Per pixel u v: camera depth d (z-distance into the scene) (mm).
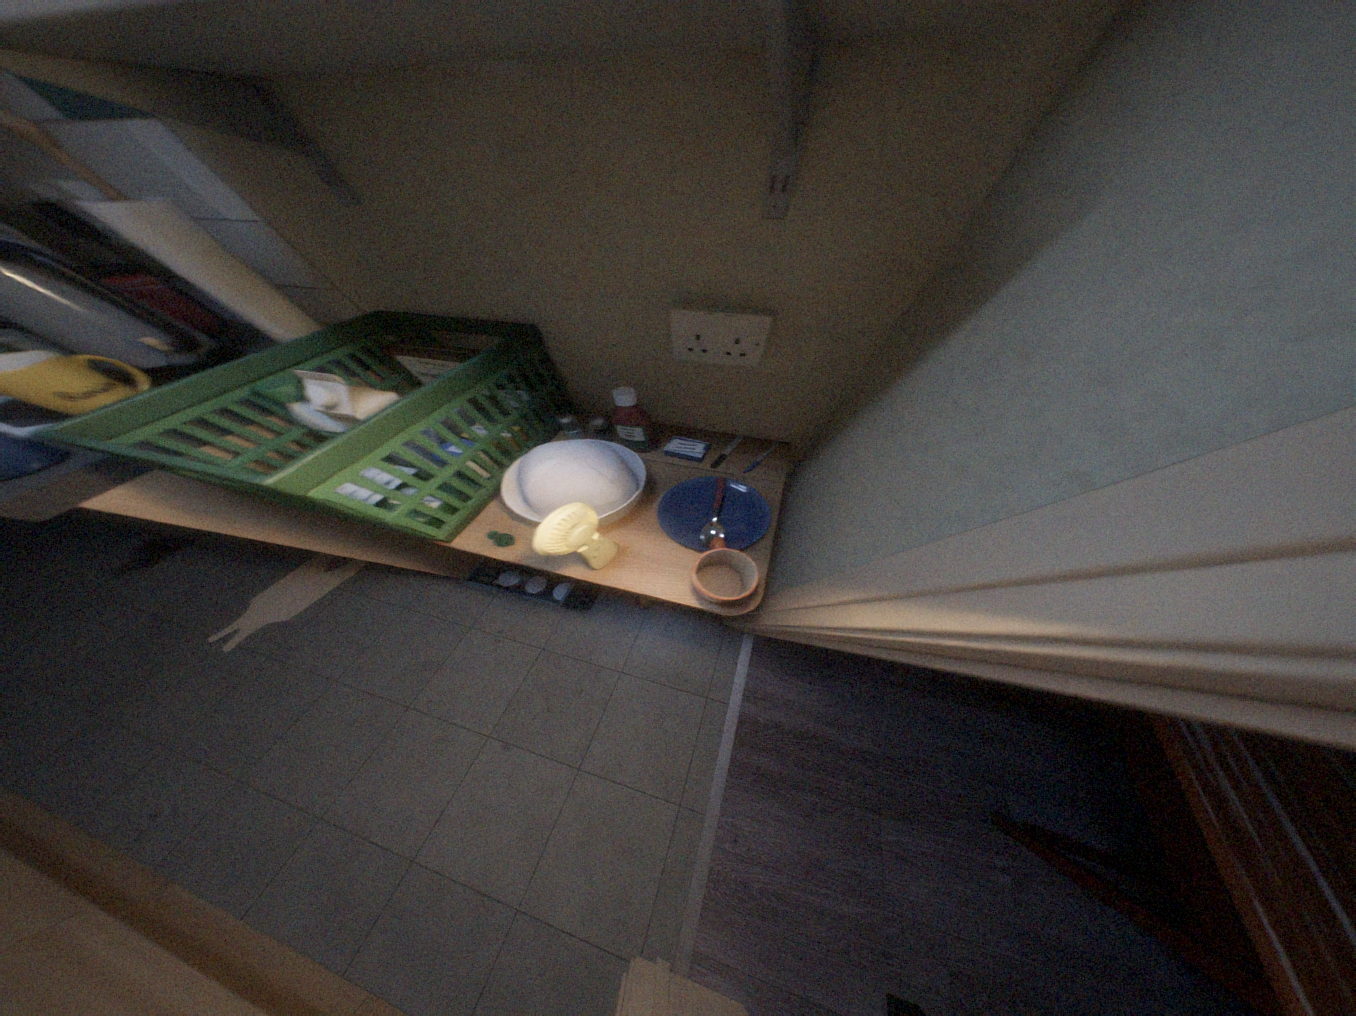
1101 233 136
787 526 565
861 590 203
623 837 707
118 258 573
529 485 399
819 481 454
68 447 388
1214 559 68
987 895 650
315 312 582
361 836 709
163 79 251
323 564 1173
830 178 263
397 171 336
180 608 1067
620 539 462
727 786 763
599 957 602
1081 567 89
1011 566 109
